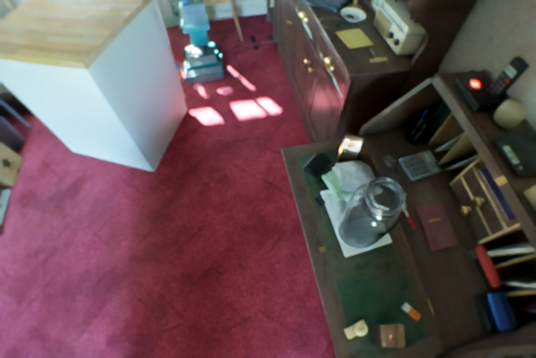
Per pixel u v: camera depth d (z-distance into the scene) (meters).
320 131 1.677
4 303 1.391
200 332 1.368
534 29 0.711
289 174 0.984
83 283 1.468
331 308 0.769
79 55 1.052
